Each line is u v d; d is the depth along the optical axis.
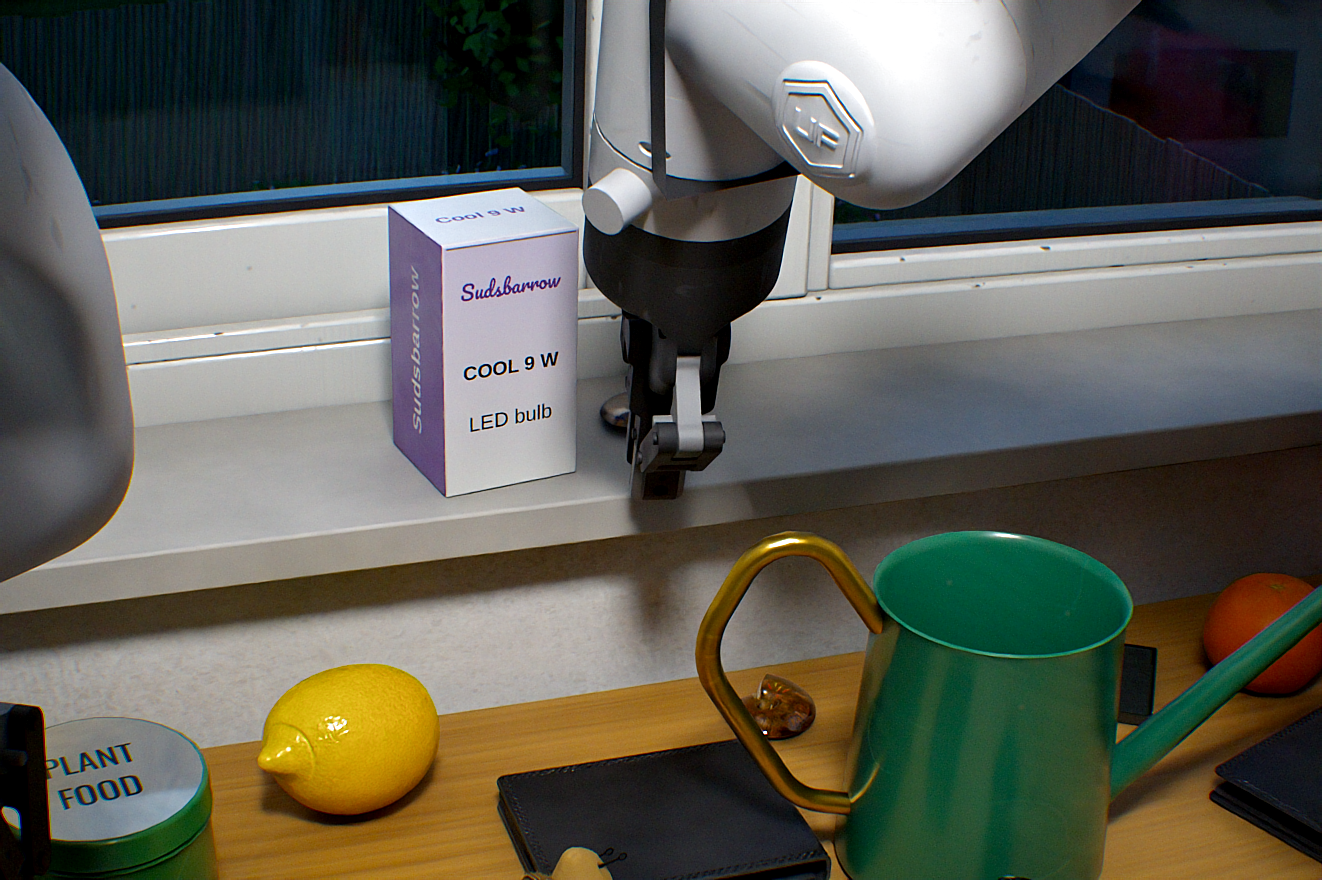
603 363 0.959
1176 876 0.781
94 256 0.383
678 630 0.919
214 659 0.843
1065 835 0.736
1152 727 0.779
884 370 0.981
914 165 0.569
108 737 0.712
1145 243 1.048
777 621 0.936
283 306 0.907
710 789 0.802
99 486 0.424
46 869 0.626
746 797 0.798
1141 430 0.926
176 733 0.718
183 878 0.683
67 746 0.705
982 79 0.573
